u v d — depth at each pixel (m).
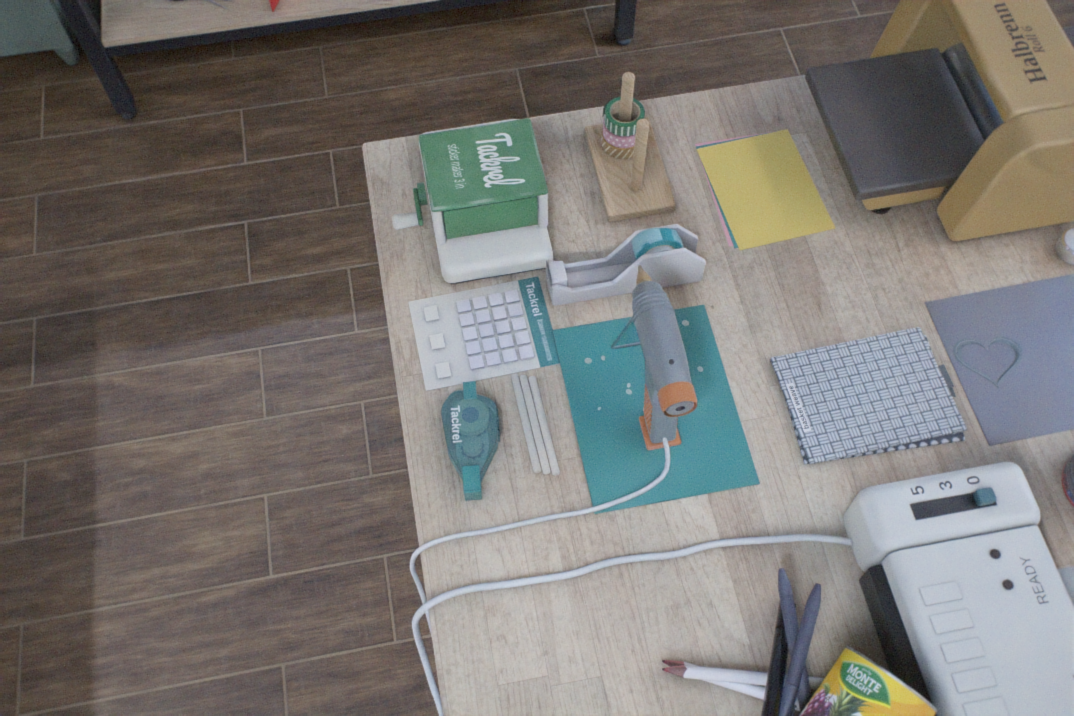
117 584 1.841
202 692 1.753
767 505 0.944
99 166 2.277
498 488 0.954
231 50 2.434
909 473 0.957
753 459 0.965
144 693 1.753
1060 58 1.000
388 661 1.773
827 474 0.957
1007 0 1.036
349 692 1.750
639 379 1.003
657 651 0.884
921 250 1.071
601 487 0.951
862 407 0.982
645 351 0.891
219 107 2.352
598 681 0.873
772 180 1.113
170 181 2.256
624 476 0.956
